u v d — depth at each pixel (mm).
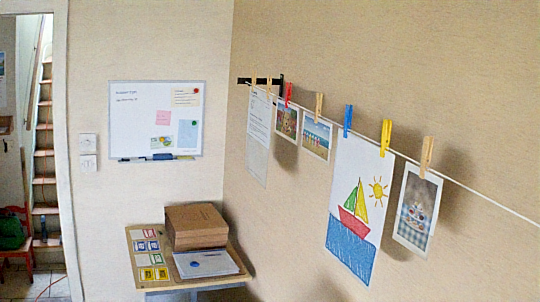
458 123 828
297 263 1563
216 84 2256
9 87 2875
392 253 1044
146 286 1749
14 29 2769
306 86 1453
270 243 1802
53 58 1901
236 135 2175
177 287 1787
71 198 2135
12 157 3024
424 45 909
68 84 1974
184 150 2284
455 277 837
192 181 2360
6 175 3040
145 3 2002
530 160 662
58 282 3105
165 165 2279
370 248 877
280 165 1679
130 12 1988
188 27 2116
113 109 2085
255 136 1485
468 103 799
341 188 978
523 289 667
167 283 1792
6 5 1728
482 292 763
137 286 1740
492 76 735
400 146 1010
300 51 1483
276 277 1753
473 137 791
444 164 872
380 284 1090
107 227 2252
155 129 2195
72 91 1991
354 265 934
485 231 763
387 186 821
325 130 1041
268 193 1803
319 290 1408
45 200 3606
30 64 3528
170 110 2196
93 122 2074
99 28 1955
